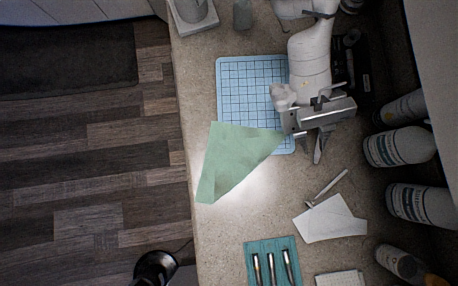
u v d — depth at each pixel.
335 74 0.686
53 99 1.653
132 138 1.617
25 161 1.601
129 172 1.589
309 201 0.671
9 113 1.641
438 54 0.204
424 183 0.636
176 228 1.543
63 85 1.651
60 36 1.694
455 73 0.192
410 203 0.574
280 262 0.646
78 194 1.572
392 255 0.583
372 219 0.664
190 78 0.718
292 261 0.649
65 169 1.593
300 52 0.391
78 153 1.606
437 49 0.204
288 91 0.449
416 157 0.512
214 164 0.682
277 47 0.729
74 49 1.683
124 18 1.715
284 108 0.430
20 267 1.522
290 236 0.657
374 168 0.682
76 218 1.554
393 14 0.664
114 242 1.534
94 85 1.652
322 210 0.666
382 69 0.718
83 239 1.537
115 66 1.666
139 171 1.589
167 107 1.643
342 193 0.673
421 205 0.542
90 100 1.651
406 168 0.681
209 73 0.719
